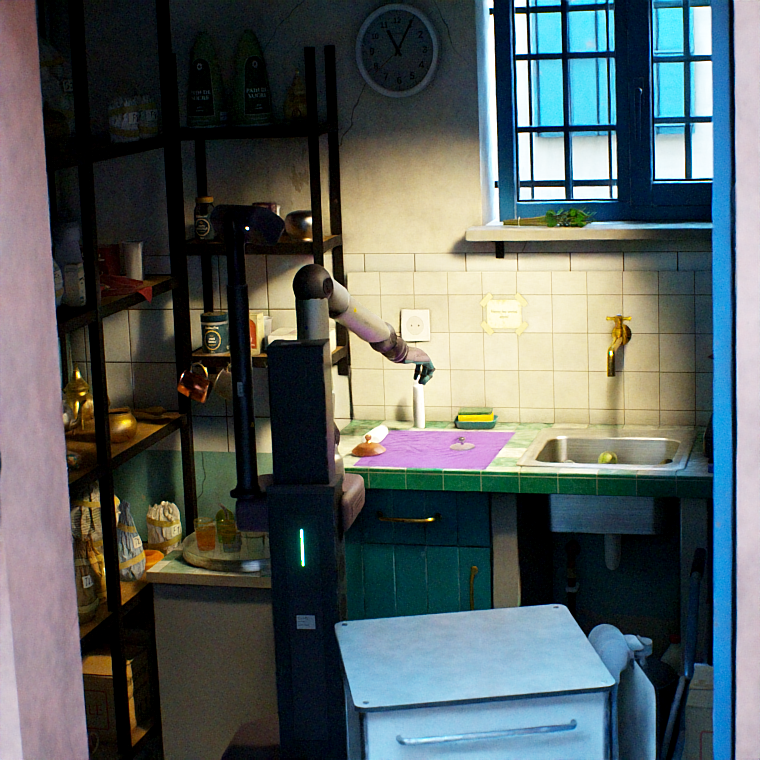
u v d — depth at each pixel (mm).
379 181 4948
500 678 3002
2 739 2329
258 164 5036
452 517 4526
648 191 4807
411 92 4830
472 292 4922
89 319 4498
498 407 4962
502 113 4899
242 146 5039
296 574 4196
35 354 2356
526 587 4612
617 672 3121
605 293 4820
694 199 4777
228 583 4748
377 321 4509
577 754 2982
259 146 5025
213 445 5234
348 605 4650
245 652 4784
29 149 2330
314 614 4207
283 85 4973
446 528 4536
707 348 4771
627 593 4971
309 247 4840
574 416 4907
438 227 4926
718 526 2224
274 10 4940
